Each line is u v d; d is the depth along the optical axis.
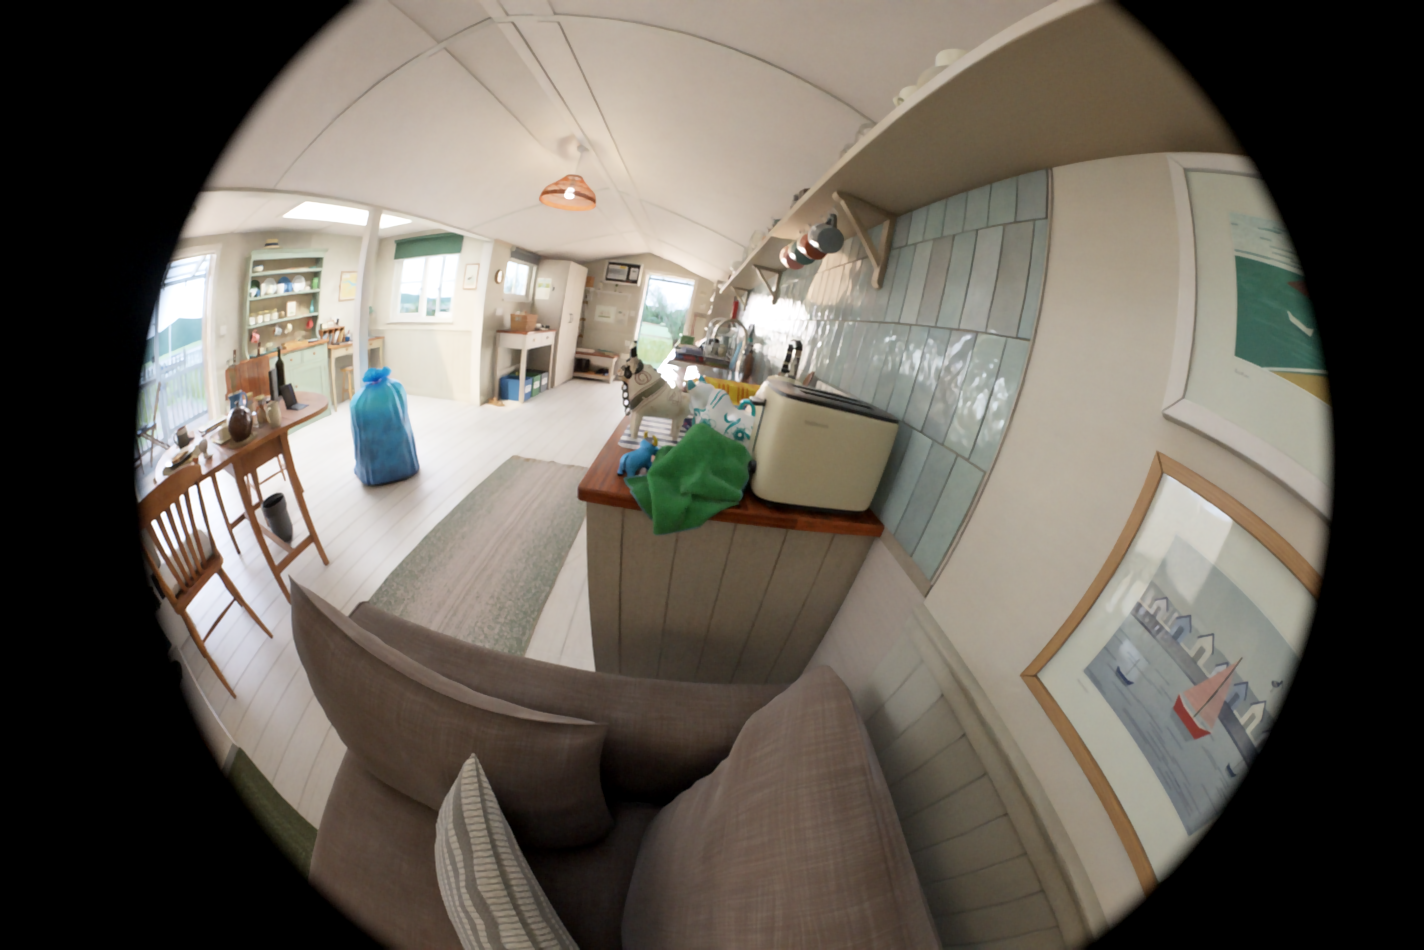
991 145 0.264
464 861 0.073
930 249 0.553
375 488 1.440
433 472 1.841
